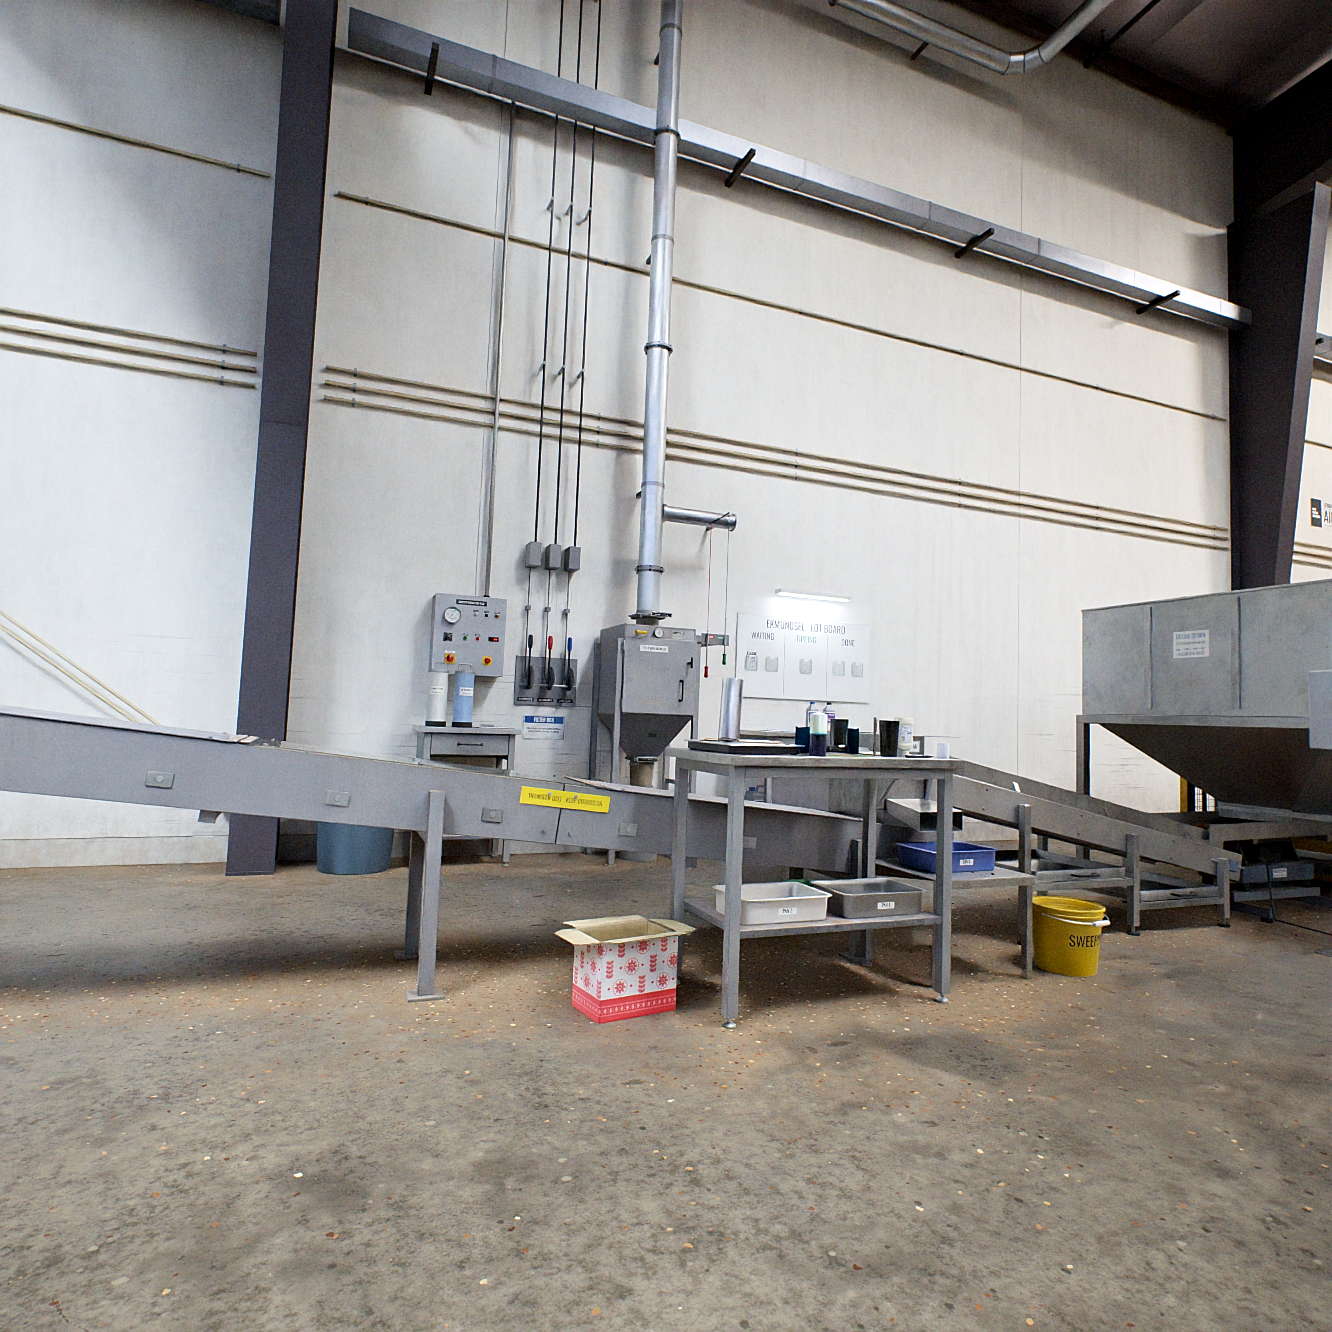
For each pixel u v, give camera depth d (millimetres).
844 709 6791
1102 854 6727
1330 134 8191
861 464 6952
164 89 5124
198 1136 1866
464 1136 1910
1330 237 9707
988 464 7518
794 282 6820
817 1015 2785
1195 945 3908
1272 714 4322
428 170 5720
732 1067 2343
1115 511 8110
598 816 3125
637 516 6180
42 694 4726
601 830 3126
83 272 4909
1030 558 7654
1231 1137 2043
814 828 3481
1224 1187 1814
